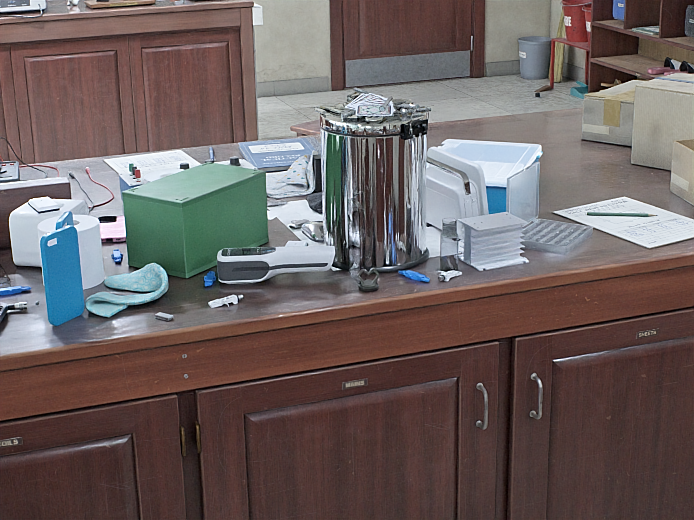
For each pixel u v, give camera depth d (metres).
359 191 2.305
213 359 2.147
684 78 3.064
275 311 2.172
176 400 2.144
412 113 2.329
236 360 2.163
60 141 6.044
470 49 8.763
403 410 2.309
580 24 8.100
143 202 2.342
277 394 2.208
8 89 5.884
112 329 2.107
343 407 2.264
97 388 2.090
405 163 2.301
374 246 2.336
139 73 6.076
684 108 2.932
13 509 2.100
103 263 2.434
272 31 8.228
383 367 2.267
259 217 2.497
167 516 2.208
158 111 6.166
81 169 3.126
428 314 2.268
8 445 2.062
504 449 2.445
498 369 2.359
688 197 2.743
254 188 2.466
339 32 8.374
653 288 2.426
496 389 2.368
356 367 2.248
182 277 2.341
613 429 2.496
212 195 2.358
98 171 3.104
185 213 2.301
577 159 3.122
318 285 2.292
